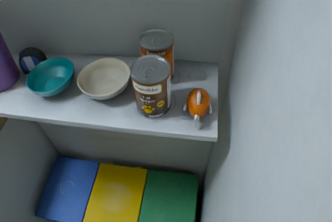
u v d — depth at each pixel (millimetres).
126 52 629
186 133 482
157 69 442
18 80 594
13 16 568
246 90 403
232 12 496
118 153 1103
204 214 913
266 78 289
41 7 541
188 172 1158
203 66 604
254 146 317
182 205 971
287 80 217
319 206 136
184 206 968
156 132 489
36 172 1000
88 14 547
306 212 151
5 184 798
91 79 561
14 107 535
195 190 1010
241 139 407
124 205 974
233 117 512
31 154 957
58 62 583
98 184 1033
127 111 519
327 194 129
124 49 621
